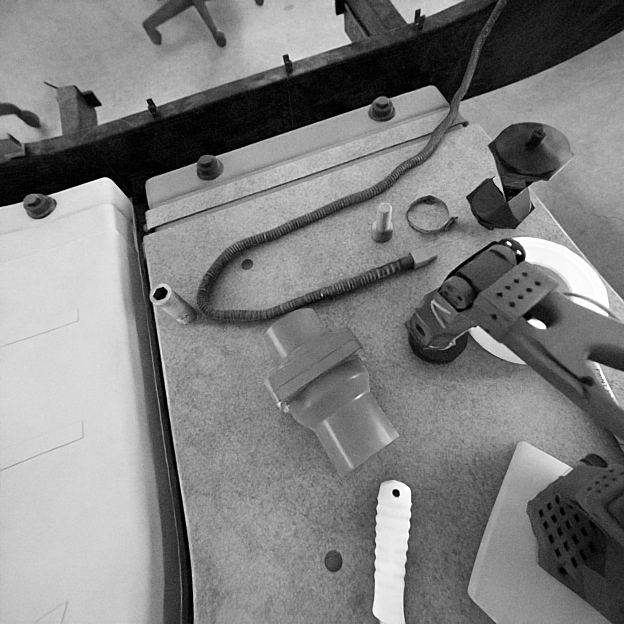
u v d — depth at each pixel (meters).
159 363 0.580
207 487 0.421
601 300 0.409
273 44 1.725
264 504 0.407
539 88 1.400
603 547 0.339
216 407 0.459
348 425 0.347
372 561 0.374
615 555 0.314
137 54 1.814
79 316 0.546
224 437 0.442
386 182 0.561
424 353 0.439
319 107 0.770
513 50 0.810
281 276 0.529
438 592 0.359
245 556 0.388
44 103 1.715
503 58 0.818
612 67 1.384
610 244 1.098
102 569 0.407
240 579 0.380
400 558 0.352
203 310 0.503
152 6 1.963
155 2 1.974
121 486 0.438
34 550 0.425
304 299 0.491
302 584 0.372
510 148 0.400
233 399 0.460
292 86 0.708
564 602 0.341
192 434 0.448
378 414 0.361
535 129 0.387
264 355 0.480
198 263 0.554
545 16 0.777
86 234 0.619
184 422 0.455
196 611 0.376
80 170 0.715
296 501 0.405
